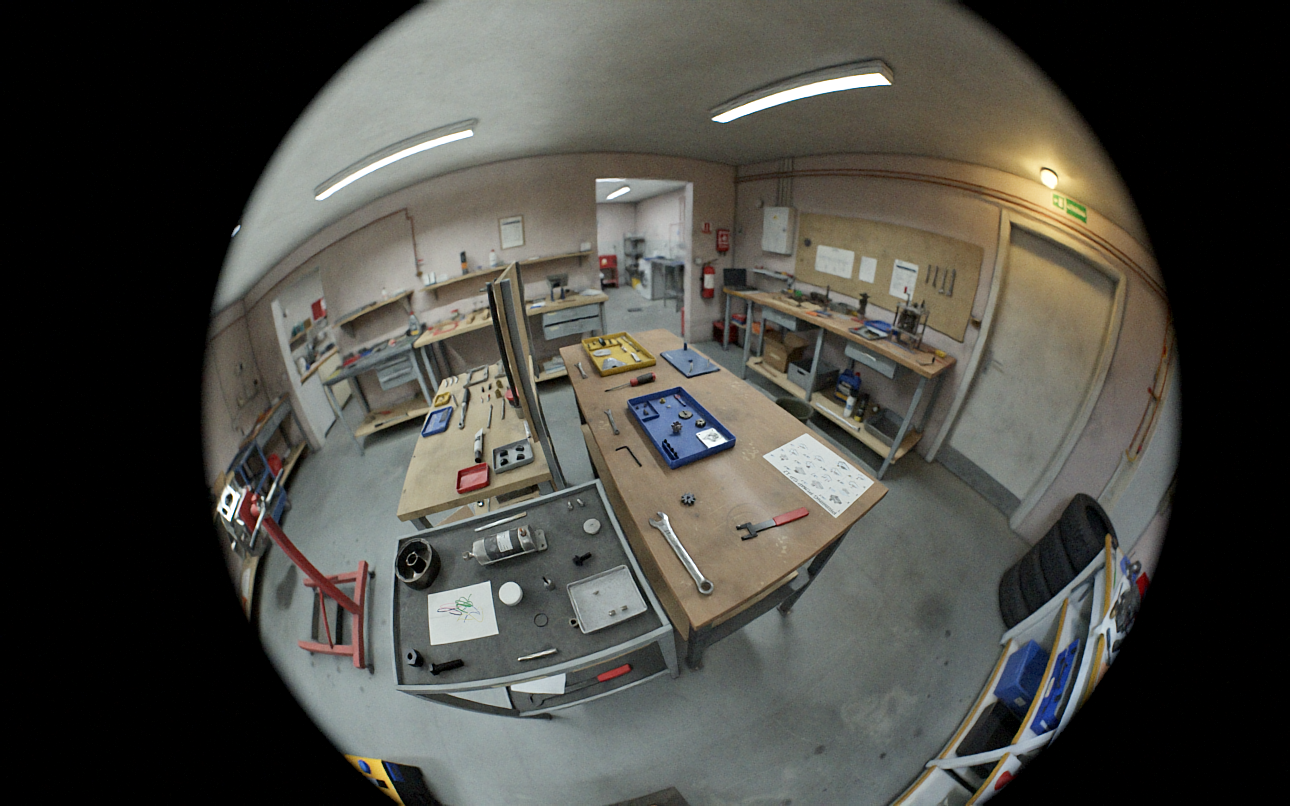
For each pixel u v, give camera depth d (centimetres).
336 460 161.8
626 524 110.1
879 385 232.3
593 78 80.2
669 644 49.7
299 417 134.2
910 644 88.8
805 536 57.3
